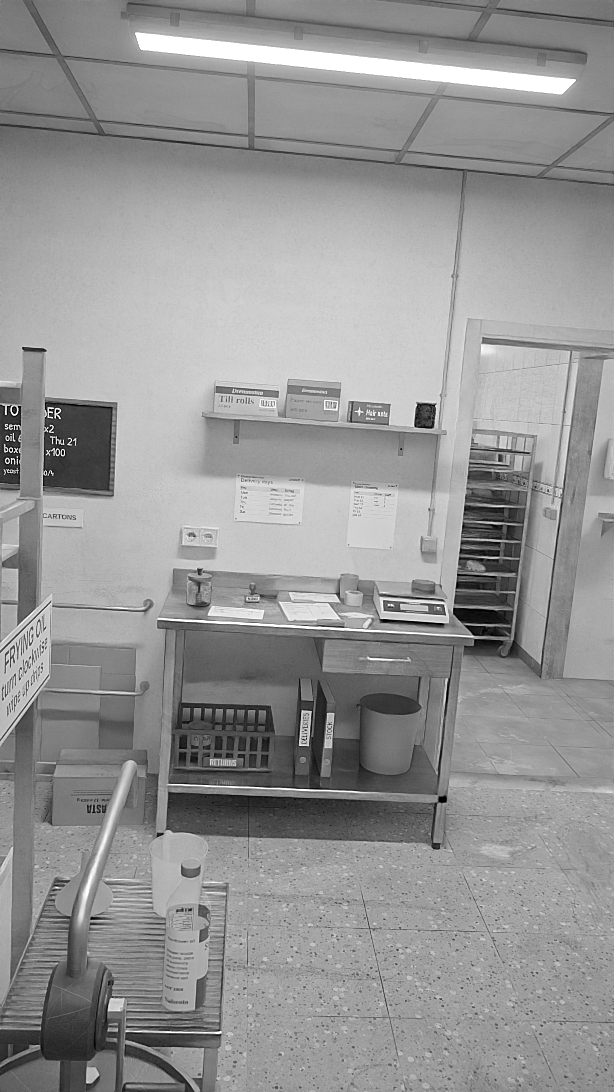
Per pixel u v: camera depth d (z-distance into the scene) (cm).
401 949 269.4
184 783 322.3
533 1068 224.0
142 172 338.3
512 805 376.3
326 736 334.3
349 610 341.1
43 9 227.3
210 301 348.3
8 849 310.0
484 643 644.4
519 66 228.1
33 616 154.3
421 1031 234.3
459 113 281.6
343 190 344.4
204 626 308.4
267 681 377.2
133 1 218.7
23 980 152.2
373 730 341.3
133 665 368.4
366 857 323.3
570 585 556.6
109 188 338.5
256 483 361.8
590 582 562.5
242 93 278.2
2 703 137.3
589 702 525.0
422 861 323.5
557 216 351.5
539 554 584.2
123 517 360.9
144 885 186.9
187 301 347.7
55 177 336.5
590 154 313.5
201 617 312.8
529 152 316.6
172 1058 218.1
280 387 356.0
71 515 358.8
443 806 329.7
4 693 138.1
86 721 369.0
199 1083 194.8
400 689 381.9
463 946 273.3
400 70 232.2
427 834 344.6
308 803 363.6
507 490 631.6
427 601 334.6
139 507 360.6
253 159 340.2
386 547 370.1
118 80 275.1
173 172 339.1
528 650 594.0
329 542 368.5
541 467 591.3
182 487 360.4
